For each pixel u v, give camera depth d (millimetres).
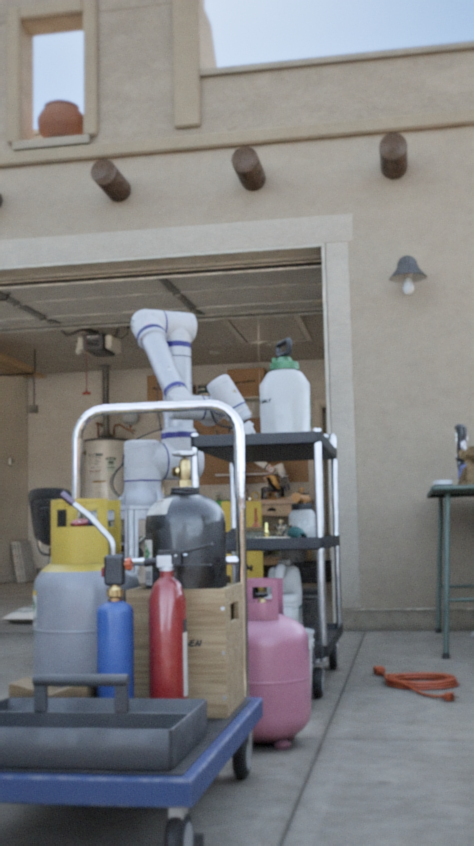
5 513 11373
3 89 5842
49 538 5275
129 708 1824
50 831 1780
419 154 5362
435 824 1770
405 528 5163
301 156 5477
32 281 5992
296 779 2112
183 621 1911
